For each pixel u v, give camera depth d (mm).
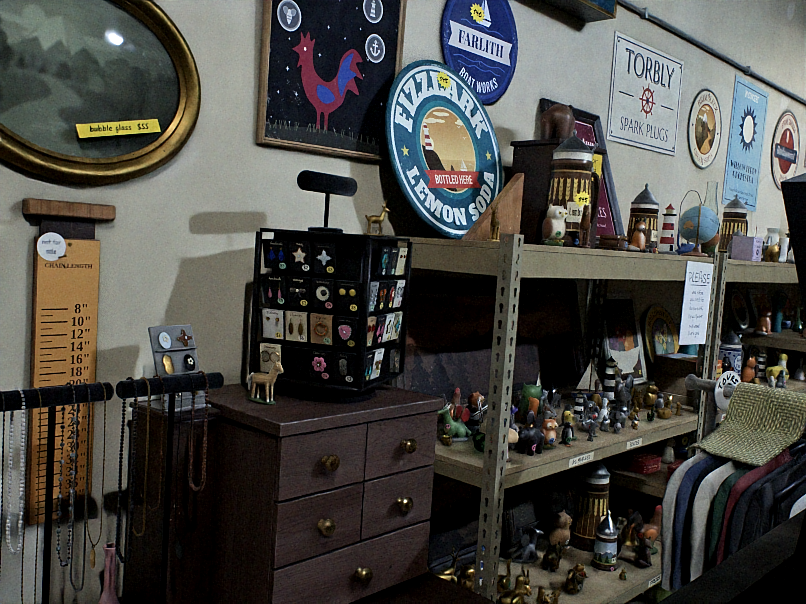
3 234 1454
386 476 1726
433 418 1815
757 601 460
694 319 2537
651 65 3184
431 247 1944
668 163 3395
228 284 1821
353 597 1681
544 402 2375
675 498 1538
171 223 1699
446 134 2218
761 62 4034
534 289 2700
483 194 2314
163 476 1533
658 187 3351
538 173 2345
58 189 1518
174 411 1405
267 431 1505
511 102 2537
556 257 1913
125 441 1674
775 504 1400
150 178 1653
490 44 2413
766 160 4232
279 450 1497
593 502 2647
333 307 1647
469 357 2415
